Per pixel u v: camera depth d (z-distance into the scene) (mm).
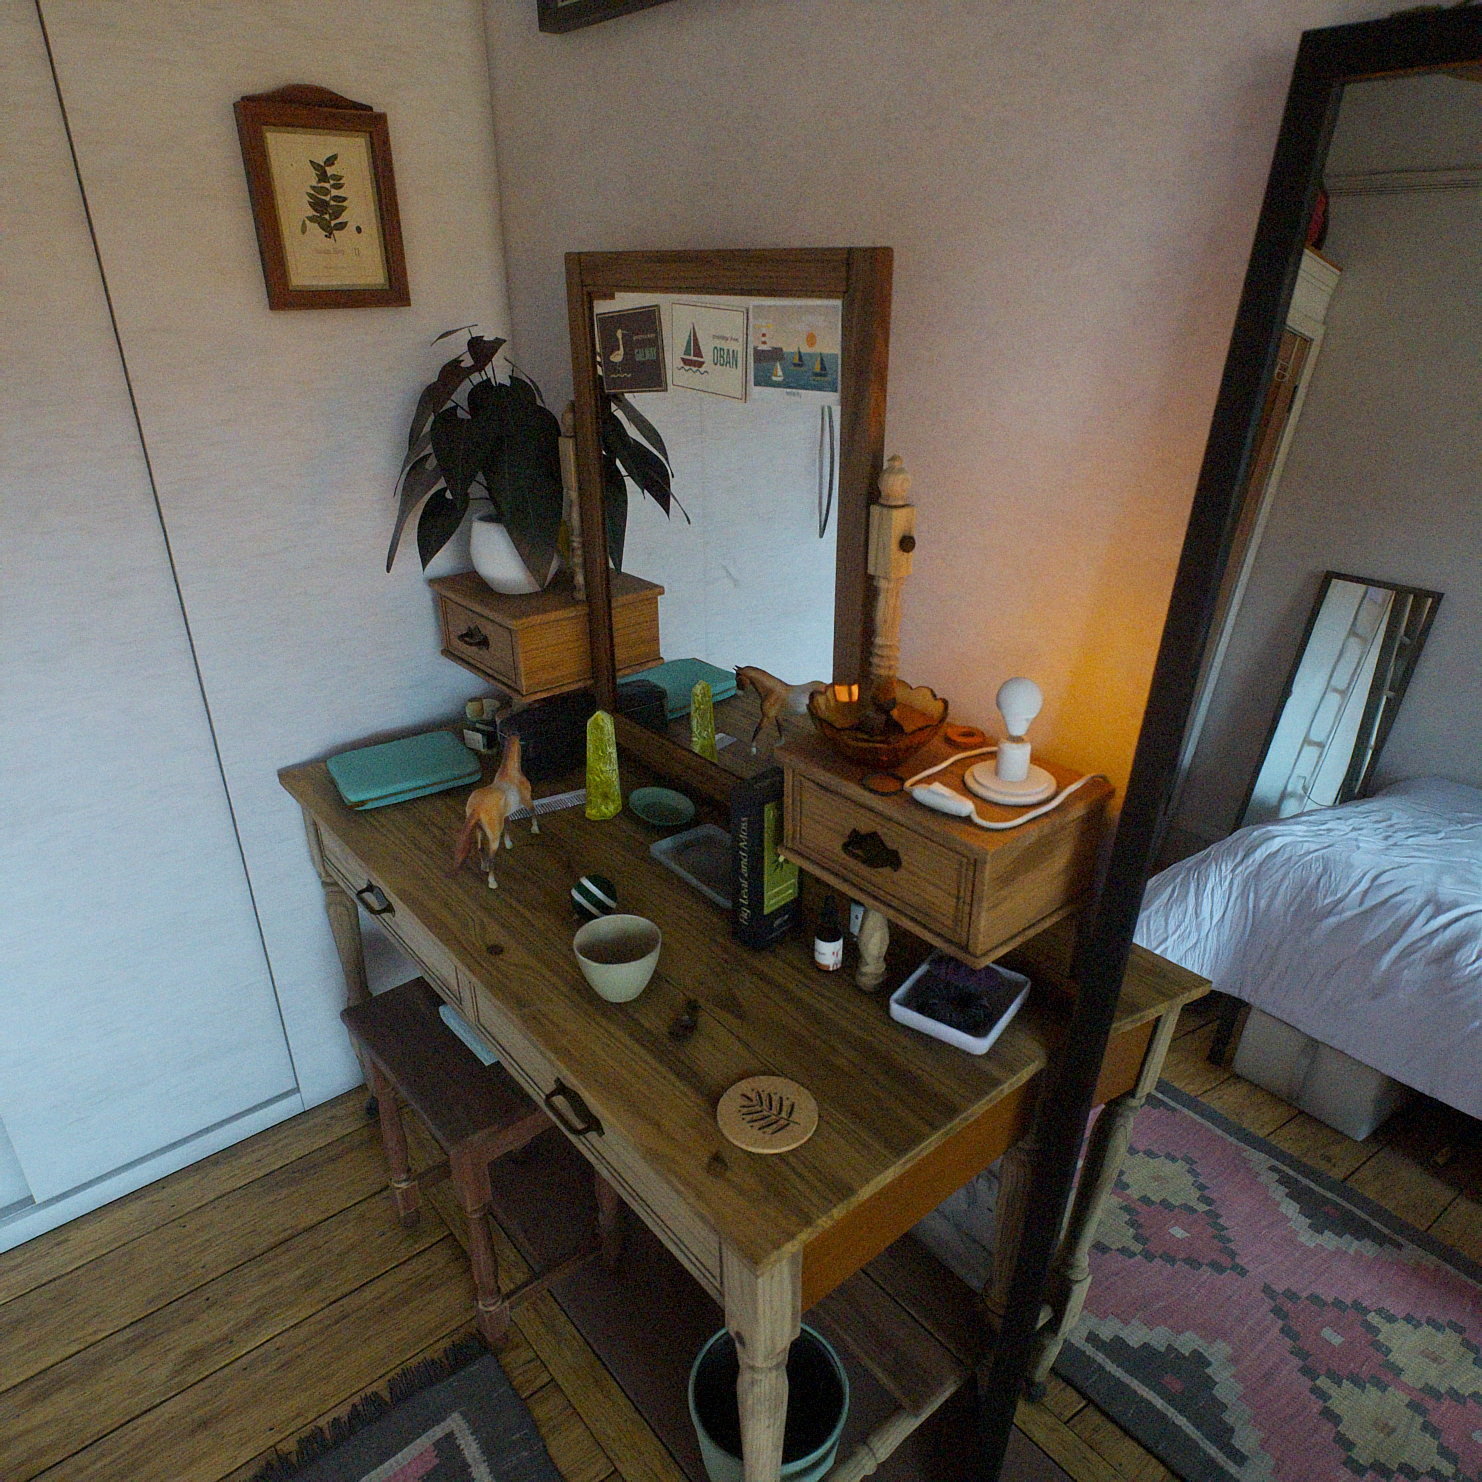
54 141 1353
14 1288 1698
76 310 1424
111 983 1743
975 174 1043
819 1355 1399
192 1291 1697
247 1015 1919
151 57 1379
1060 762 1162
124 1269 1729
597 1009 1193
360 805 1606
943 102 1049
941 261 1102
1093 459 1030
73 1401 1529
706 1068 1105
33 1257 1751
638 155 1428
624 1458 1452
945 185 1073
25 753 1555
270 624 1710
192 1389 1544
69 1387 1548
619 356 1417
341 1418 1504
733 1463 1254
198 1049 1879
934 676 1272
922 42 1048
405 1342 1610
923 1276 1458
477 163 1685
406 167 1620
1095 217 961
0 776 1544
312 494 1686
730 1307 999
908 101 1079
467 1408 1509
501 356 1814
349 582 1771
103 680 1590
